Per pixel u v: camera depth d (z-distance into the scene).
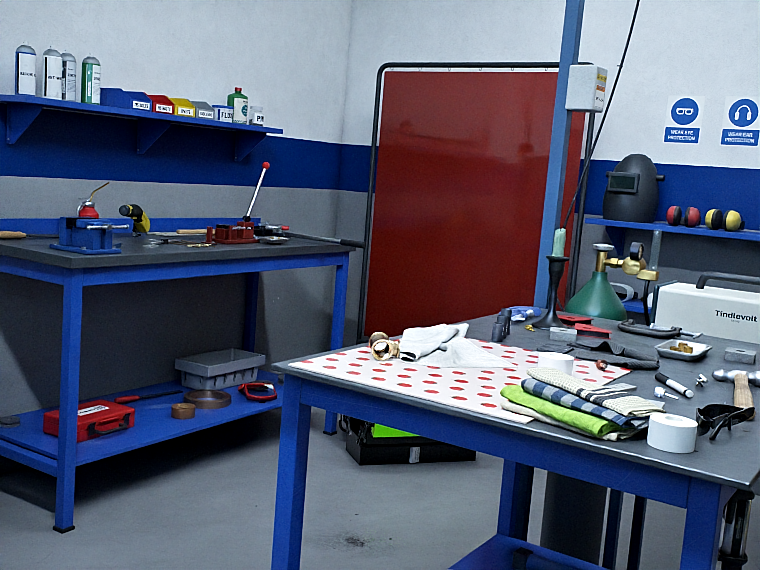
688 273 3.701
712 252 3.643
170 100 3.394
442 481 3.456
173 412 3.278
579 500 2.536
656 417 1.236
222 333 4.069
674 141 3.684
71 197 3.271
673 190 3.713
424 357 1.667
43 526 2.783
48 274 2.701
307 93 4.349
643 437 1.268
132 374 3.643
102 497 3.042
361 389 1.431
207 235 3.325
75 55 3.204
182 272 3.017
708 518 1.176
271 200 4.231
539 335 2.032
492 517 3.134
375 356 1.612
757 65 3.503
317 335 4.705
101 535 2.748
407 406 1.432
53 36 3.119
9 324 3.129
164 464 3.404
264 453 3.618
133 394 3.554
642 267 2.464
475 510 3.186
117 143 3.414
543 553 2.399
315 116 4.428
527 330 2.087
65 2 3.141
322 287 4.682
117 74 3.370
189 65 3.671
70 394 2.692
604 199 3.657
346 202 4.659
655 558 2.907
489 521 3.096
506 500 2.489
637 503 2.641
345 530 2.921
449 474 3.543
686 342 1.994
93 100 3.113
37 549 2.625
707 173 3.633
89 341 3.433
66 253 2.690
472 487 3.417
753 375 1.666
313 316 4.650
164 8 3.519
